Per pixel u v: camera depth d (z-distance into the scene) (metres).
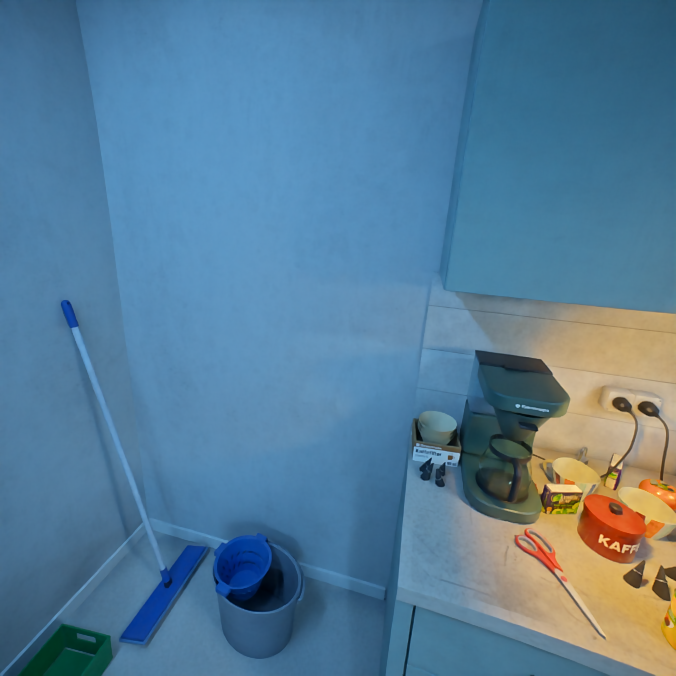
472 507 0.923
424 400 1.246
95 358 1.393
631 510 0.836
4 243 1.050
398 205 1.096
